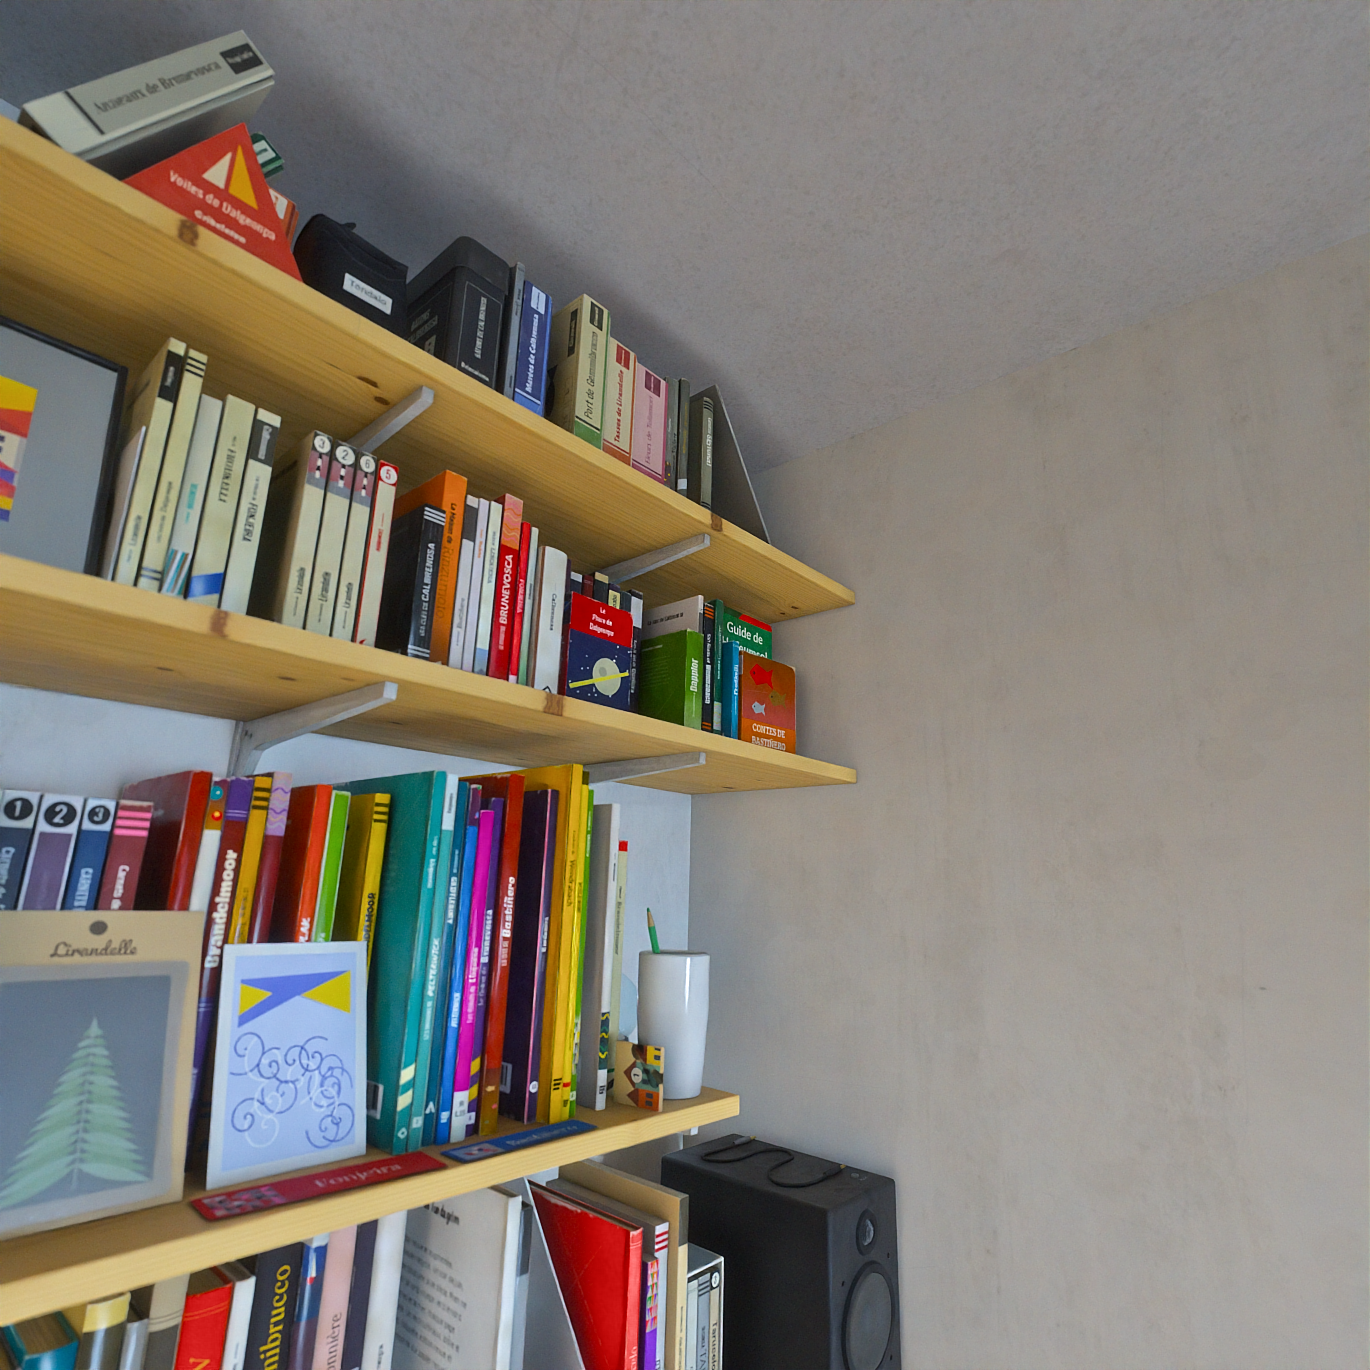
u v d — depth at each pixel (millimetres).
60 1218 440
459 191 788
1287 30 621
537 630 752
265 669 567
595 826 787
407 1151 582
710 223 816
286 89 691
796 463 1246
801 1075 1022
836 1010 1008
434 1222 684
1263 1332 684
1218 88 666
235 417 585
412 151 746
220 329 595
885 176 757
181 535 546
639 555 973
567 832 721
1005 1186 839
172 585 537
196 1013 526
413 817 652
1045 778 899
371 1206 508
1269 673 779
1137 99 678
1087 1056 814
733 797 1190
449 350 682
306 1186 510
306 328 591
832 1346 762
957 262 856
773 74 666
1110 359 950
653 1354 723
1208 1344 706
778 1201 826
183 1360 528
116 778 694
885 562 1100
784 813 1124
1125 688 863
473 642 705
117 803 533
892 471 1123
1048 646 927
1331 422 789
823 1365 760
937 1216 877
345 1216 495
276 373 645
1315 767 741
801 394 1090
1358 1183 664
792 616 1169
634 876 1131
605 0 615
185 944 538
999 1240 832
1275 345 836
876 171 752
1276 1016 722
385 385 656
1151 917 802
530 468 779
